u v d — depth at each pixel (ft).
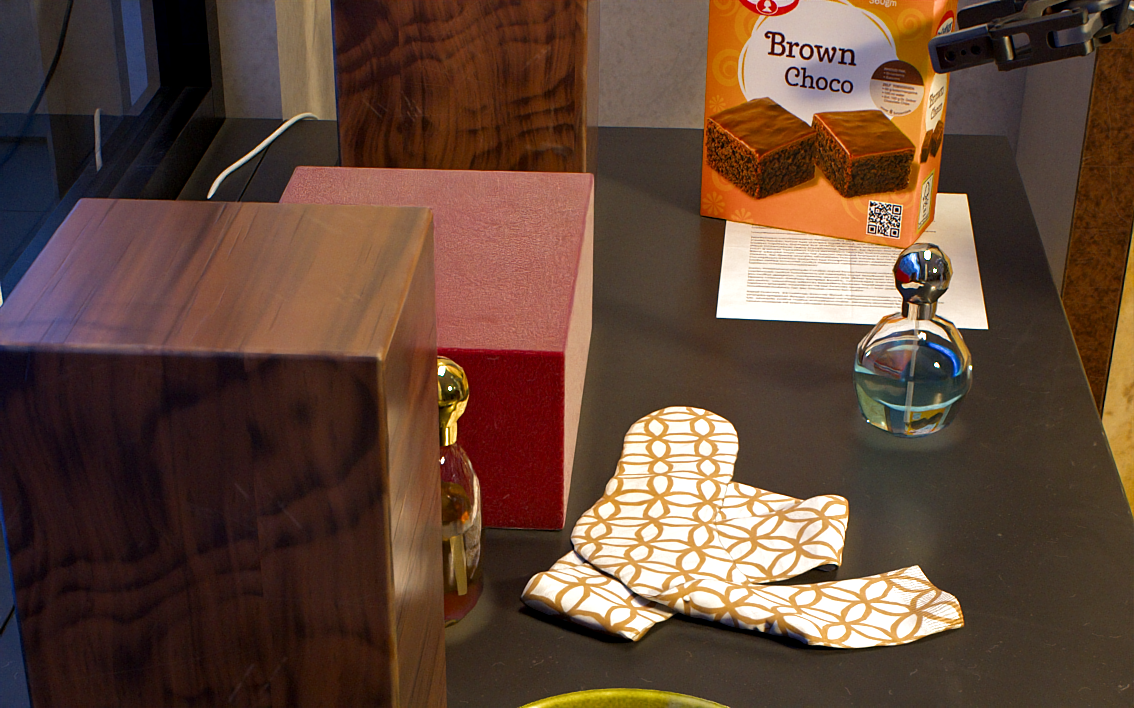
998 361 4.129
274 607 2.454
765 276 4.495
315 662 2.491
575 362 3.693
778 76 4.544
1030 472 3.736
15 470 2.384
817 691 3.151
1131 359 5.561
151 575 2.445
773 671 3.197
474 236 3.807
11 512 2.415
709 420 3.900
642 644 3.264
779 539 3.498
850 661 3.220
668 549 3.469
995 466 3.756
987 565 3.462
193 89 5.217
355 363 2.274
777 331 4.256
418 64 4.301
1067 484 3.697
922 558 3.482
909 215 4.573
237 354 2.282
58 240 2.552
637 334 4.248
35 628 2.500
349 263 2.485
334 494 2.365
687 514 3.579
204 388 2.306
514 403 3.438
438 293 3.588
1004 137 5.237
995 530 3.560
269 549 2.411
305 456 2.341
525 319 3.494
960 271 4.511
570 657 3.234
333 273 2.460
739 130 4.645
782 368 4.108
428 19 4.249
